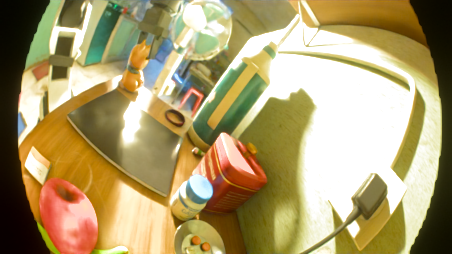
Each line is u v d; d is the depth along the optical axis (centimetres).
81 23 15.2
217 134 35.3
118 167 14.4
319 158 18.1
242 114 35.0
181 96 287.3
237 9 339.6
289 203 18.6
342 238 8.8
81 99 13.9
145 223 12.2
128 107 24.0
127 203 12.3
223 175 18.3
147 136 23.3
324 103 21.4
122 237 8.4
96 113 15.4
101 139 13.9
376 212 5.5
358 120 14.1
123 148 16.8
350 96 16.6
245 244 20.2
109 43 118.5
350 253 6.5
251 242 19.6
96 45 91.8
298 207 17.0
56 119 7.0
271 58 32.2
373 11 8.5
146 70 245.8
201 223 17.2
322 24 28.9
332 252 8.7
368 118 12.4
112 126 17.3
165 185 18.6
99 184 10.4
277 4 235.9
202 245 14.7
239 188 19.3
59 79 13.5
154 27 23.6
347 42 19.5
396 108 7.6
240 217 25.2
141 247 9.3
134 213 12.1
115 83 26.3
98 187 10.0
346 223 7.3
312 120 22.4
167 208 16.6
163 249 11.1
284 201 19.6
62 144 7.1
